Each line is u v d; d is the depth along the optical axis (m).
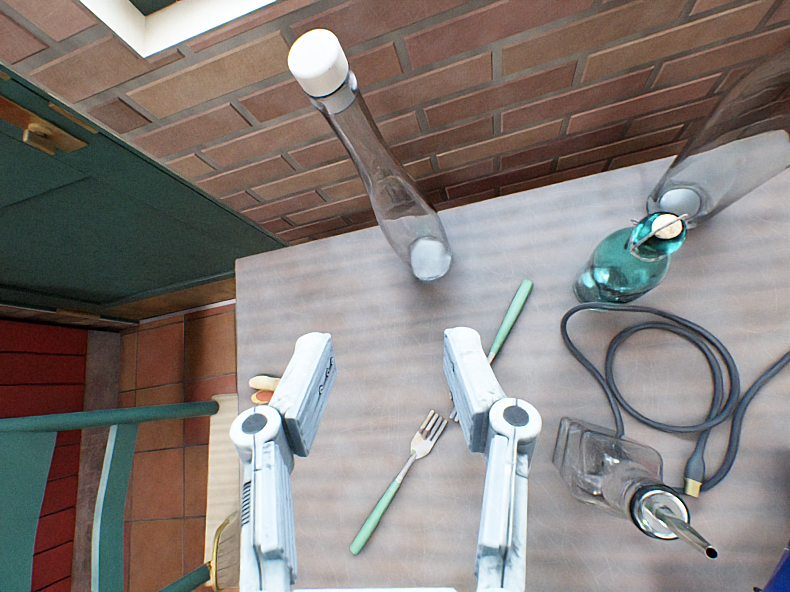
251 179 0.708
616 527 0.390
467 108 0.603
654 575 0.374
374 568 0.446
